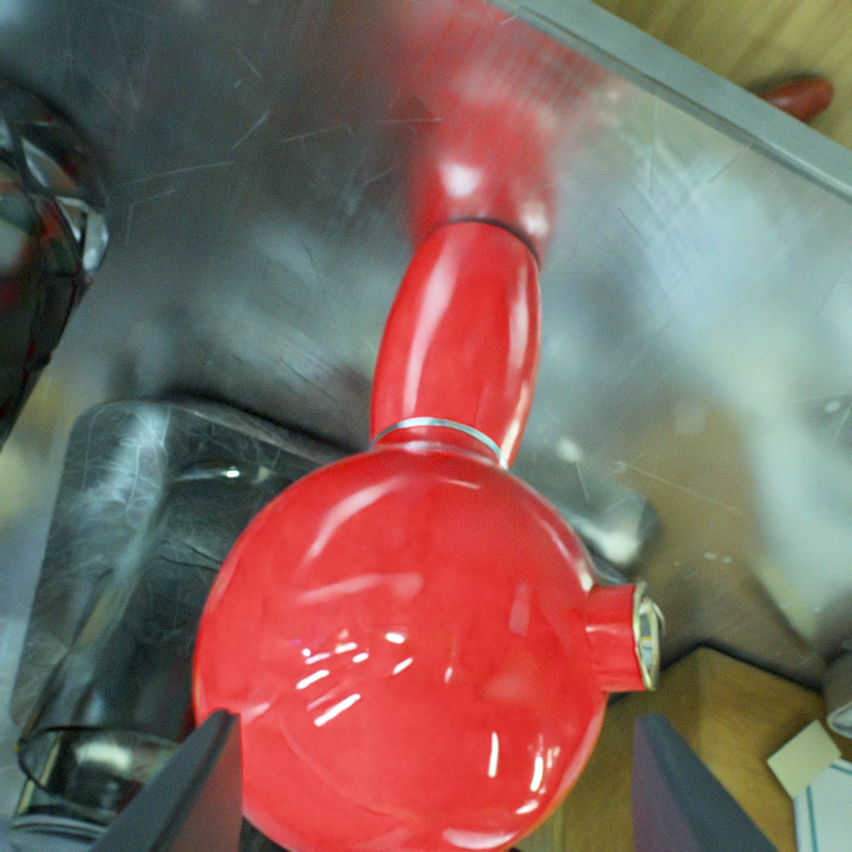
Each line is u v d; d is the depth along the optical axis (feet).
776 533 0.978
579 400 0.881
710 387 0.845
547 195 0.727
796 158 0.682
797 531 0.971
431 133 0.703
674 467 0.928
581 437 0.917
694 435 0.892
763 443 0.886
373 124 0.705
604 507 0.988
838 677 1.094
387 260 0.795
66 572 1.189
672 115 0.665
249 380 0.927
